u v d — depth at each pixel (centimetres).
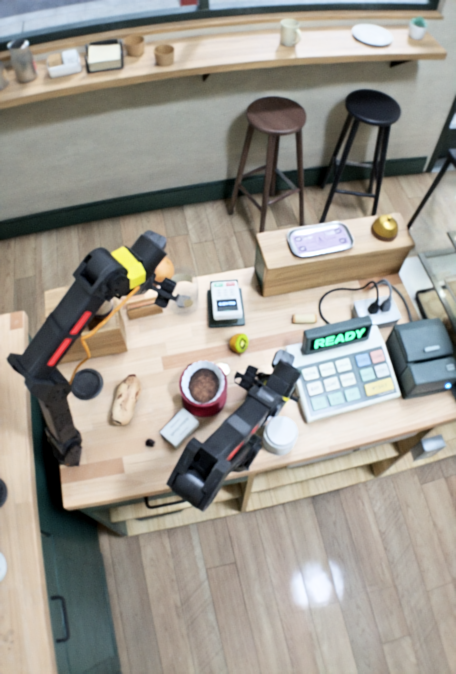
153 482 118.3
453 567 188.4
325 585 186.7
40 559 109.8
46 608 104.2
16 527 111.6
